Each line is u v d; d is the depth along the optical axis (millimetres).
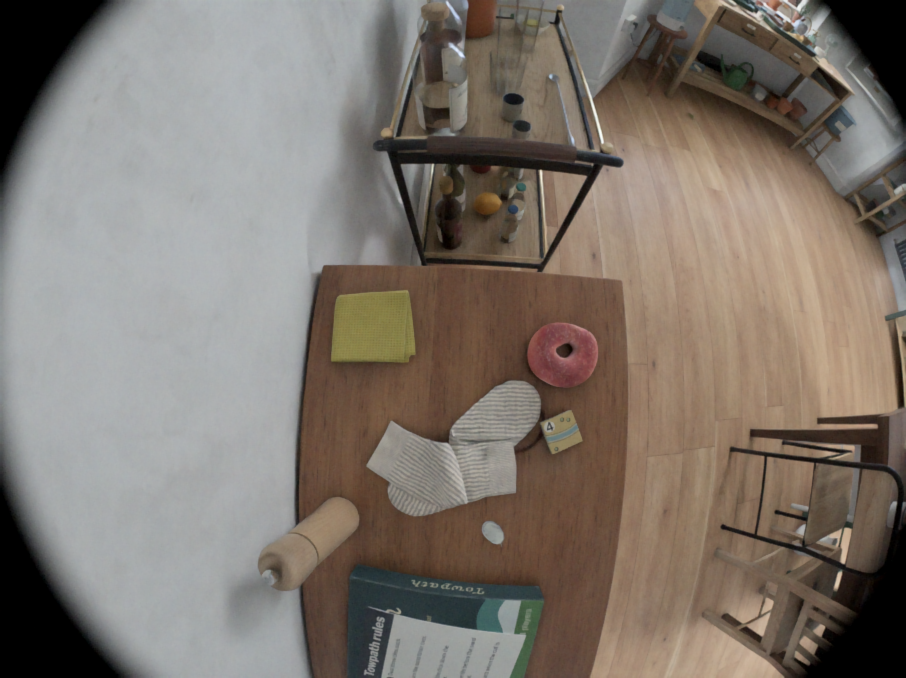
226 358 249
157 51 103
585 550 342
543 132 537
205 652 137
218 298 234
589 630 310
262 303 306
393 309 404
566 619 317
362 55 449
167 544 147
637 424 1138
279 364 346
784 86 1381
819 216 1415
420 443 368
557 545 345
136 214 135
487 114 548
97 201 102
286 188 323
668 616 919
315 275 429
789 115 1366
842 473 622
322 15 284
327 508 315
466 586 325
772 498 1021
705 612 891
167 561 141
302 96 308
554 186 1381
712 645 839
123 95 94
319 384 394
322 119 373
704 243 1323
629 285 1269
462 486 340
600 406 386
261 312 305
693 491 1062
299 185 351
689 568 975
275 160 289
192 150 171
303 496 360
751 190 1425
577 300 418
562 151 393
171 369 180
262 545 274
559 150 393
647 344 1210
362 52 445
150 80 109
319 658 296
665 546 1011
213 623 163
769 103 1340
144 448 147
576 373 370
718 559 972
